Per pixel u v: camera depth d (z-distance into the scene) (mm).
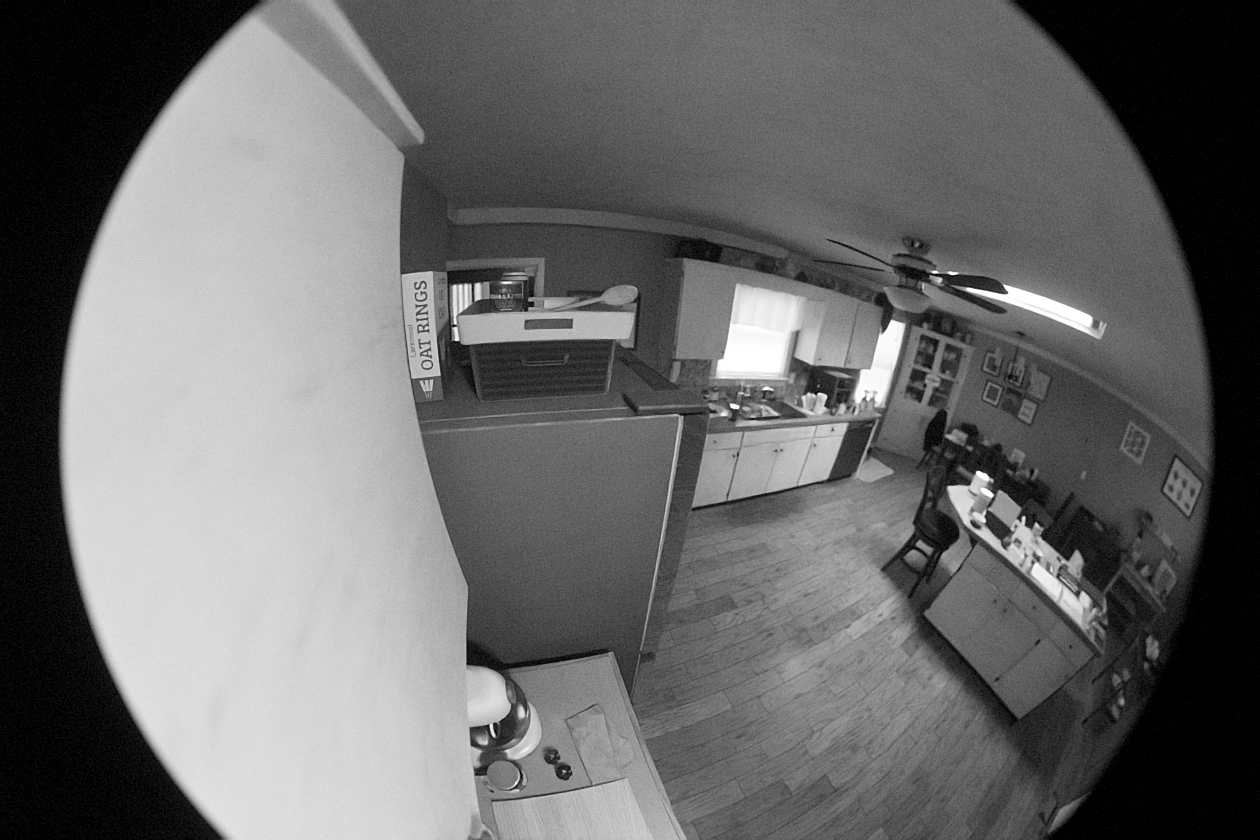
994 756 578
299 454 146
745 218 1772
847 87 335
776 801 884
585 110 628
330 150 116
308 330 152
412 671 240
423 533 380
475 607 720
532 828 388
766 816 817
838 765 994
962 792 499
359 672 154
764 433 2786
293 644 98
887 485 3624
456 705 321
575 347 638
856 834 584
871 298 3004
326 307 172
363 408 246
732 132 693
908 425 4316
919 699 1215
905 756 906
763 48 300
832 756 1053
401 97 388
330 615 145
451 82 395
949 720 993
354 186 168
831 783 908
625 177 1246
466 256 1972
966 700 1062
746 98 495
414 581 316
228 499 78
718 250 2296
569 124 713
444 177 1057
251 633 69
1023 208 363
